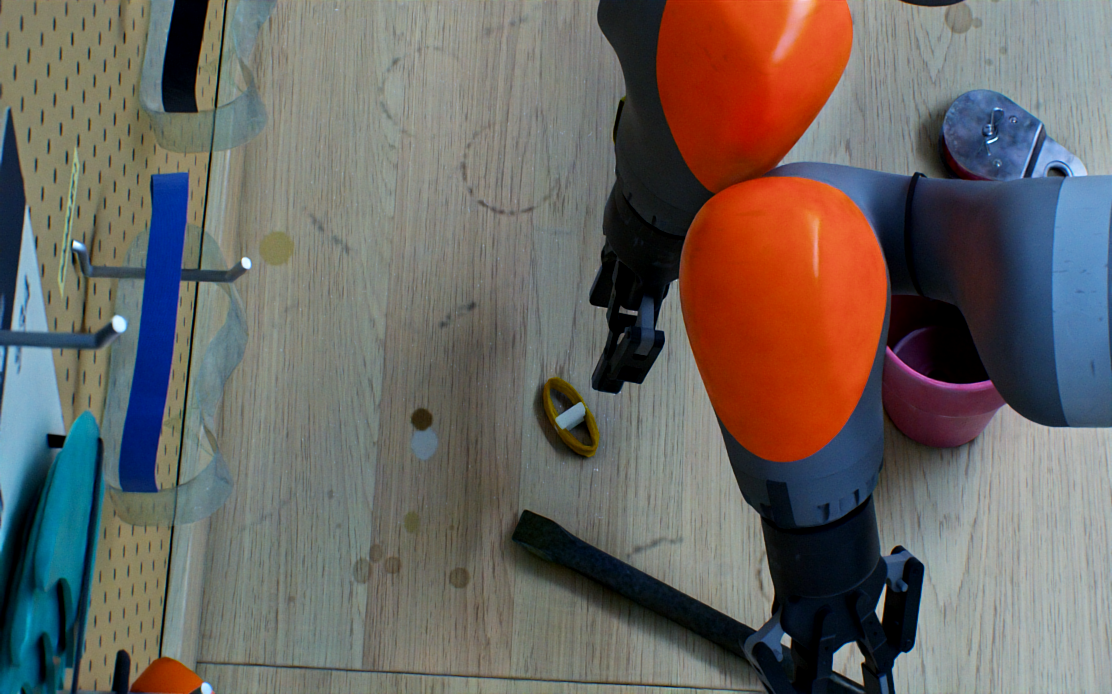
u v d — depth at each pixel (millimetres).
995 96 2426
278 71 2463
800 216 1882
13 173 1309
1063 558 2288
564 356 2356
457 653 2249
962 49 2481
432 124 2444
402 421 2330
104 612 1831
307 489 2305
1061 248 1841
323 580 2273
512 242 2398
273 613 2261
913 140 2443
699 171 2021
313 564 2278
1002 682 2245
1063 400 1858
